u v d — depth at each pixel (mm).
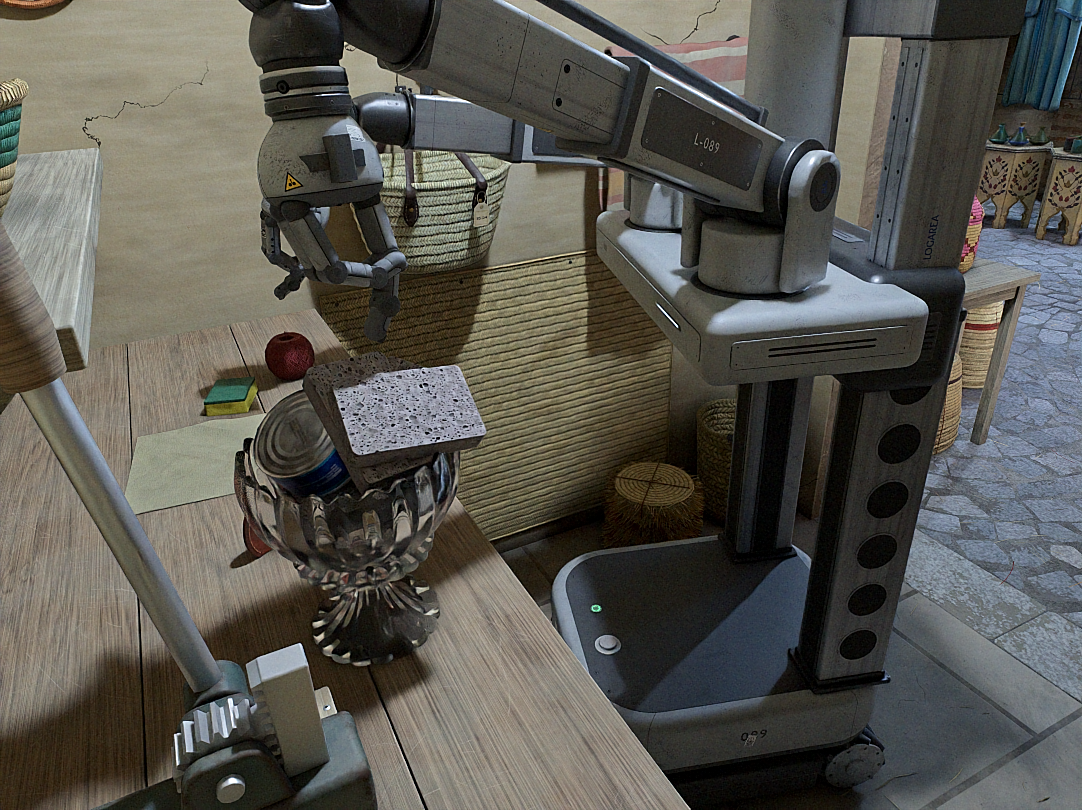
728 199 841
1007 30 851
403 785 550
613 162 746
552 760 564
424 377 614
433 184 1371
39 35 1205
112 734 600
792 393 1434
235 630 700
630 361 2007
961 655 1685
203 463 973
